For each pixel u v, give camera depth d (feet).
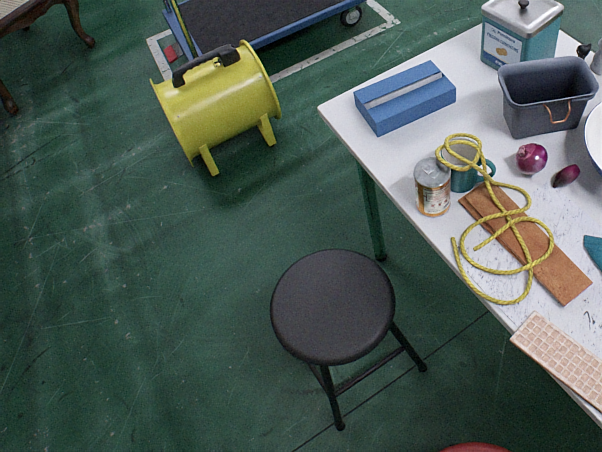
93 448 4.196
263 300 5.412
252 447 4.273
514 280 3.161
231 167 6.776
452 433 4.427
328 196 6.474
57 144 6.967
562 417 4.513
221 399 4.584
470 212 3.511
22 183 6.419
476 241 3.373
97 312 5.160
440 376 4.846
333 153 6.986
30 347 4.832
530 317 2.946
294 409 4.558
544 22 4.175
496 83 4.487
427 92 4.177
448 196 3.461
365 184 4.819
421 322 5.279
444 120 4.177
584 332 2.892
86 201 6.258
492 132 4.083
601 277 3.157
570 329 2.910
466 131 4.092
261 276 5.629
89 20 9.272
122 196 6.350
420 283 5.620
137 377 4.679
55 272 5.481
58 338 4.915
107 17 9.331
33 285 5.342
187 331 5.085
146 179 6.574
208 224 6.109
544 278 3.106
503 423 4.490
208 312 5.265
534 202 3.595
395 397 4.683
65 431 4.288
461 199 3.585
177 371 4.757
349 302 3.990
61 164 6.695
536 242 3.297
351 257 4.298
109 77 8.067
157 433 4.310
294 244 5.955
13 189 6.338
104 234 5.910
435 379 4.823
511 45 4.293
